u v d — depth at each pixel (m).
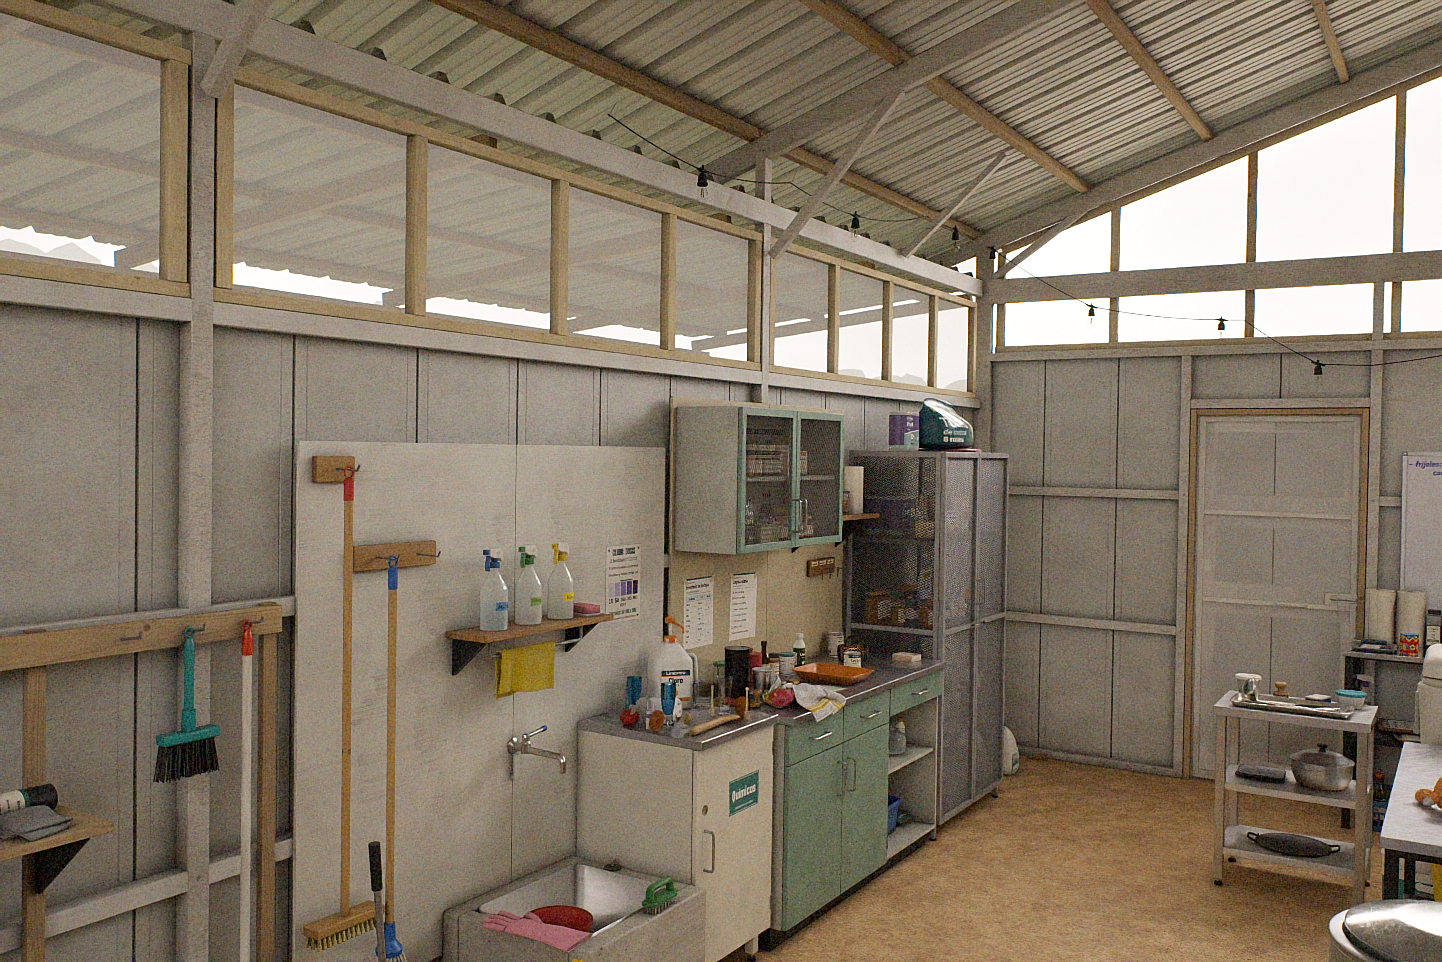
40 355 2.659
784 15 4.422
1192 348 6.873
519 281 6.563
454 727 3.680
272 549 3.183
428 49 4.047
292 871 3.260
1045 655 7.394
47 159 4.050
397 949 3.342
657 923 3.639
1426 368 6.298
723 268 6.646
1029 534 7.443
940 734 5.709
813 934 4.602
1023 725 7.472
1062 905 4.936
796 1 4.341
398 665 3.482
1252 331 6.752
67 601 2.722
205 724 2.968
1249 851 5.130
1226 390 6.825
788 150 5.209
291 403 3.224
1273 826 6.041
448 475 3.635
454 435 3.741
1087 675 7.257
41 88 3.479
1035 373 7.416
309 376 3.272
